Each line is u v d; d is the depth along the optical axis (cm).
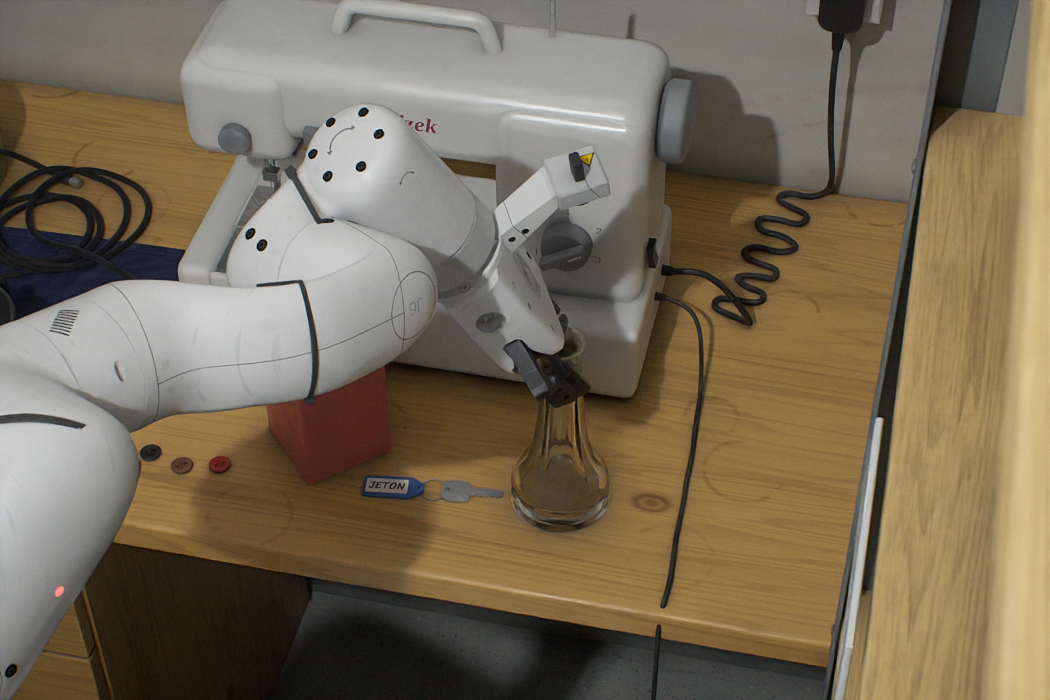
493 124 148.0
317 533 151.0
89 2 185.7
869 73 171.8
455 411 160.7
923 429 82.1
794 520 152.0
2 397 97.2
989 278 89.1
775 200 180.7
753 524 151.7
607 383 159.4
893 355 111.9
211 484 154.7
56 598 97.3
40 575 95.7
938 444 81.5
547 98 146.5
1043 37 34.1
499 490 154.0
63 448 95.4
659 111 149.3
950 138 96.8
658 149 149.5
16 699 178.0
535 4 174.5
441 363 162.1
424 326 117.1
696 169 183.7
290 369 109.9
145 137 187.6
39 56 192.0
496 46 149.9
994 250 90.6
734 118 178.6
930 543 77.6
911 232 105.2
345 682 233.1
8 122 189.3
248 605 215.9
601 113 145.8
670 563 148.1
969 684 72.5
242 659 216.8
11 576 94.4
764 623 144.6
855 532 118.4
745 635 144.4
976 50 96.3
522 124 147.0
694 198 180.9
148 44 187.8
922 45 168.6
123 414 105.5
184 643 195.5
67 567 97.0
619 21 173.8
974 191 93.7
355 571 149.5
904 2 166.0
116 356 104.5
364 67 149.1
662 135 148.4
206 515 152.3
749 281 172.5
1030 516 25.9
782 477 155.3
